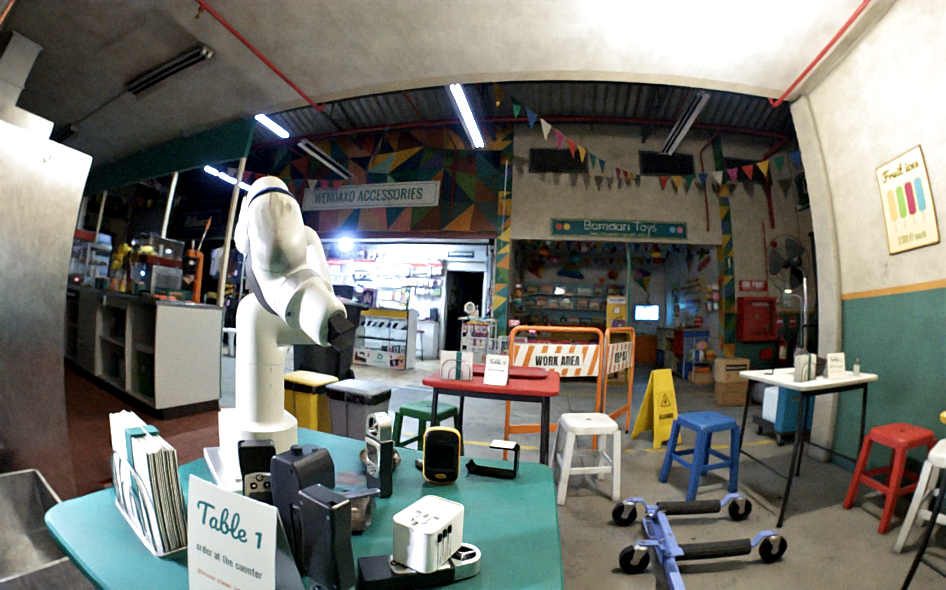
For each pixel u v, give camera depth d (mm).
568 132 6074
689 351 5567
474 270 8354
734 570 933
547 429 1910
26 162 620
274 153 7130
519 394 1455
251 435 436
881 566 592
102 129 2636
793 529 1078
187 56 1898
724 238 5370
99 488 919
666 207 5614
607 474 2079
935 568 301
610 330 2596
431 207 6275
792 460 1196
